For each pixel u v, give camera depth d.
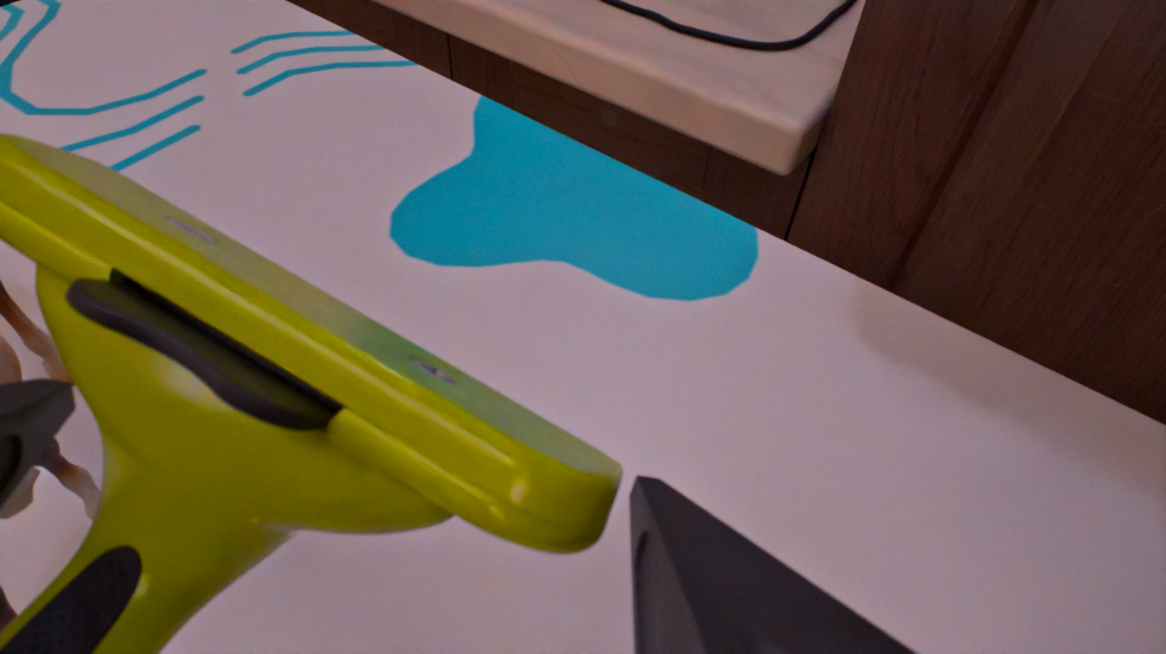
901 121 0.443
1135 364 0.443
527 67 0.559
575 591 0.234
